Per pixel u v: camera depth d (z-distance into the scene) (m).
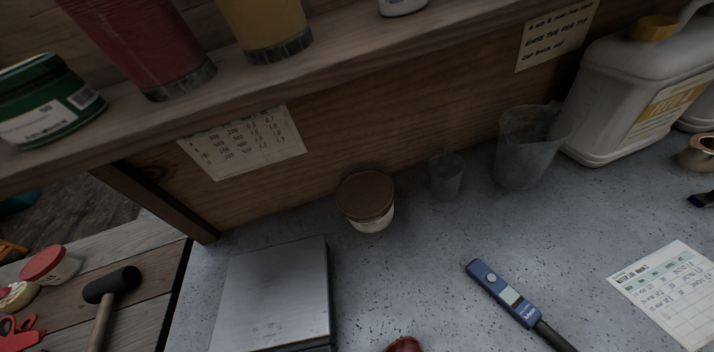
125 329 0.564
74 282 0.698
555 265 0.411
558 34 0.470
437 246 0.478
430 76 0.467
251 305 0.421
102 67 0.334
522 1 0.221
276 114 0.442
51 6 0.283
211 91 0.240
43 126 0.235
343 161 0.565
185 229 0.558
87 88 0.266
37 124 0.232
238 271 0.473
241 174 0.519
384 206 0.467
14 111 0.220
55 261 0.673
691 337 0.320
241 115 0.231
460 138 0.608
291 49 0.253
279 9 0.229
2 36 0.291
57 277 0.686
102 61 0.330
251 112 0.231
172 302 0.595
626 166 0.500
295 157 0.523
